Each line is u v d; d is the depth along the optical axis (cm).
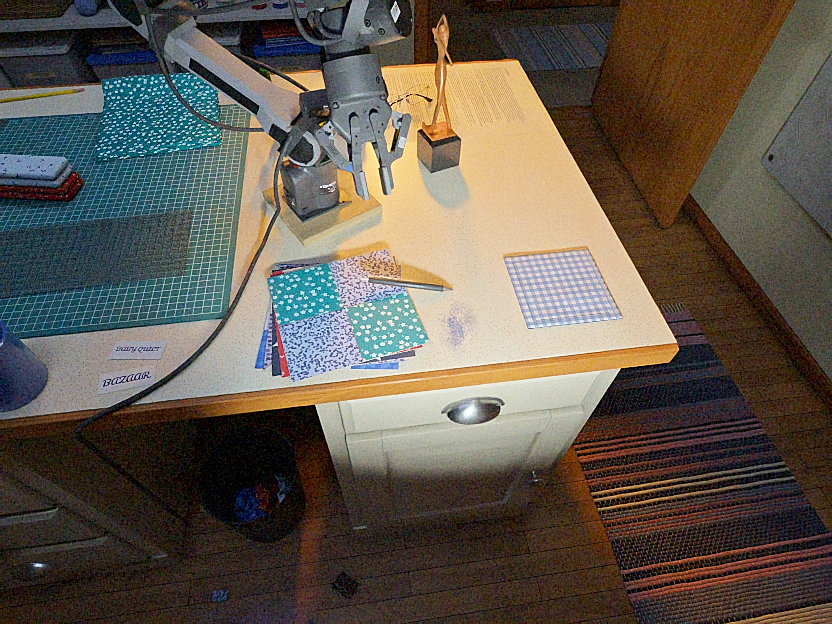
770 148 170.4
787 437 156.2
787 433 157.0
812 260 163.6
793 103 164.6
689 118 190.4
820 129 151.7
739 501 143.2
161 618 124.7
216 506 125.9
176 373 64.5
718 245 204.0
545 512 141.4
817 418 160.3
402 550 134.9
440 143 87.9
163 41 67.0
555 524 139.4
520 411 83.2
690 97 188.9
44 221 82.5
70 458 90.3
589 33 332.9
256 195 87.6
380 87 62.1
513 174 92.1
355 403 73.1
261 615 125.2
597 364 68.4
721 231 203.2
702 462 150.2
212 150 95.3
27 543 100.2
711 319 184.9
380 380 64.8
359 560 133.3
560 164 94.1
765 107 175.7
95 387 63.8
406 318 70.1
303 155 73.6
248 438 131.0
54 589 128.3
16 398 60.6
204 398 62.9
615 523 139.2
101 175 90.3
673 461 150.3
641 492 144.5
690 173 192.2
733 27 164.8
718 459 150.9
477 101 107.8
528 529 138.5
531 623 124.7
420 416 79.5
